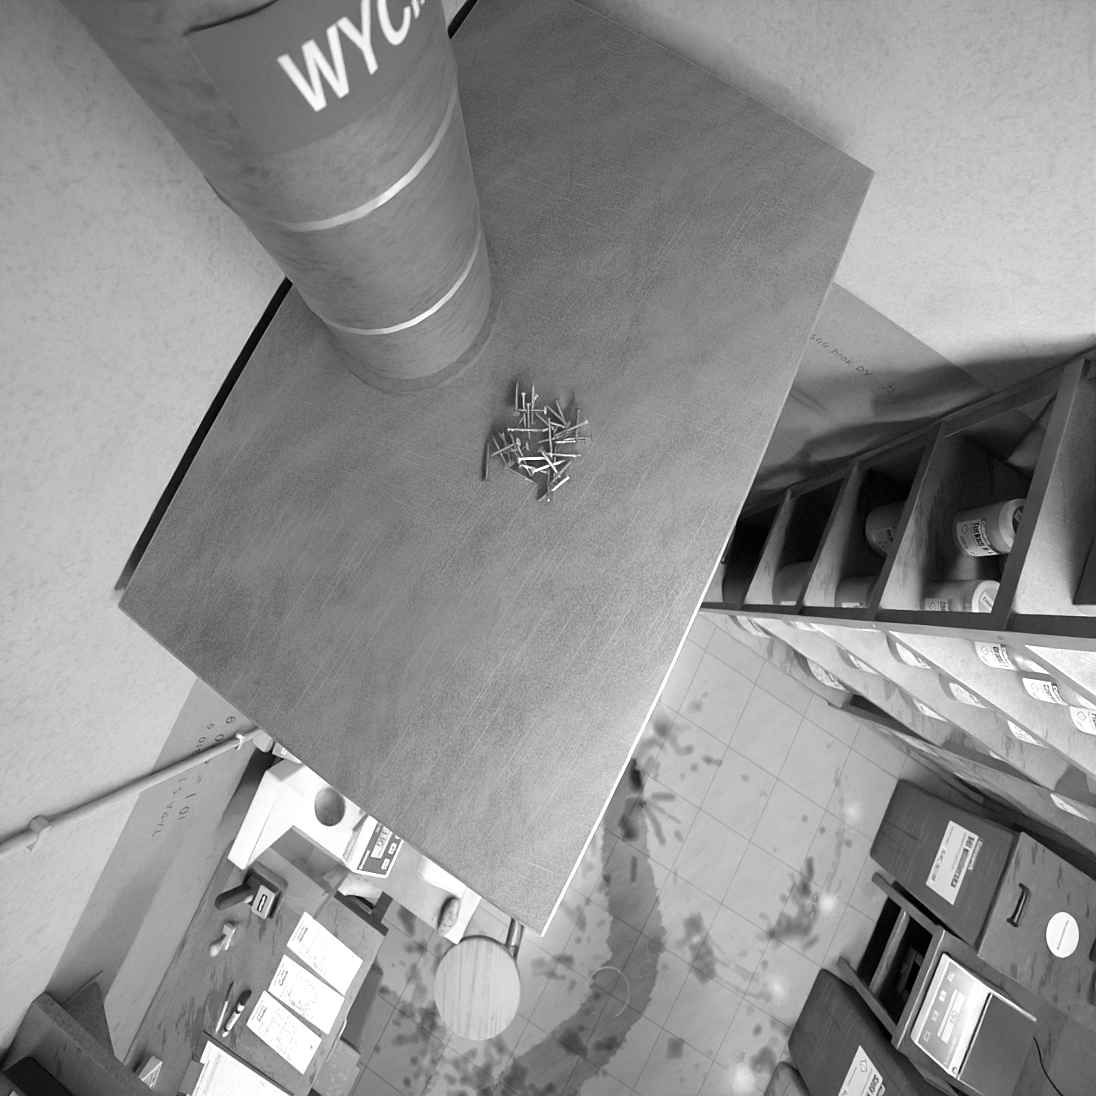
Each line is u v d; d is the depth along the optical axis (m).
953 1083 1.570
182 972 1.179
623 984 2.034
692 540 0.511
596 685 0.494
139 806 0.738
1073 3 0.394
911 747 1.982
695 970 2.039
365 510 0.517
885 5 0.477
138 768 0.697
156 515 0.538
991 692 0.852
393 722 0.490
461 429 0.527
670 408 0.528
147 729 0.681
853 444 1.189
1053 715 0.845
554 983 2.037
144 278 0.407
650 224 0.556
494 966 1.488
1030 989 1.426
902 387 0.930
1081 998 1.419
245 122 0.215
